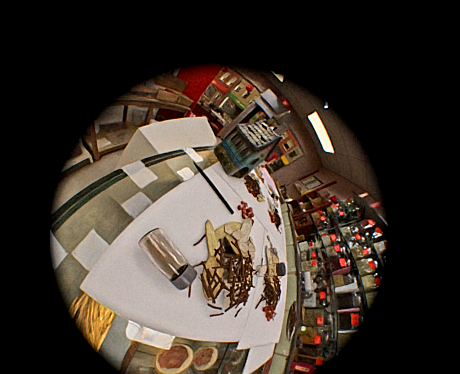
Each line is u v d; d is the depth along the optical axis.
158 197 0.557
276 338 0.200
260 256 0.238
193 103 0.845
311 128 1.423
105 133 0.483
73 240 0.346
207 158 1.943
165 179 0.433
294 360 0.423
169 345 0.155
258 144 0.165
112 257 0.063
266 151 0.189
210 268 0.124
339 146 0.913
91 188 0.494
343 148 0.835
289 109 1.438
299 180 2.953
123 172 0.374
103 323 0.080
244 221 0.211
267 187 0.607
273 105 1.499
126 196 0.556
